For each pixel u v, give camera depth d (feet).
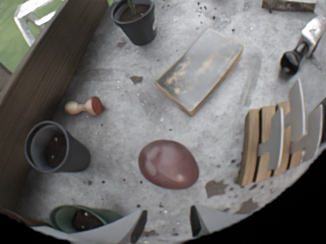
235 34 0.918
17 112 0.682
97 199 0.424
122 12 1.182
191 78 0.757
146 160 0.442
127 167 0.556
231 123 0.559
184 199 0.345
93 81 1.039
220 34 0.882
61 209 0.273
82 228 0.200
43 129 0.636
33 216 0.242
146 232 0.205
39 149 0.576
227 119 0.583
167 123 0.686
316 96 0.377
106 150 0.653
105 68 1.094
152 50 1.080
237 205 0.193
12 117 0.644
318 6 0.702
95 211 0.269
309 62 0.531
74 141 0.587
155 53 1.053
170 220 0.257
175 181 0.352
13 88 0.708
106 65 1.112
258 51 0.763
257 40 0.815
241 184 0.256
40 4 3.788
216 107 0.653
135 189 0.450
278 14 0.859
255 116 0.455
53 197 0.425
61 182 0.517
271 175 0.212
